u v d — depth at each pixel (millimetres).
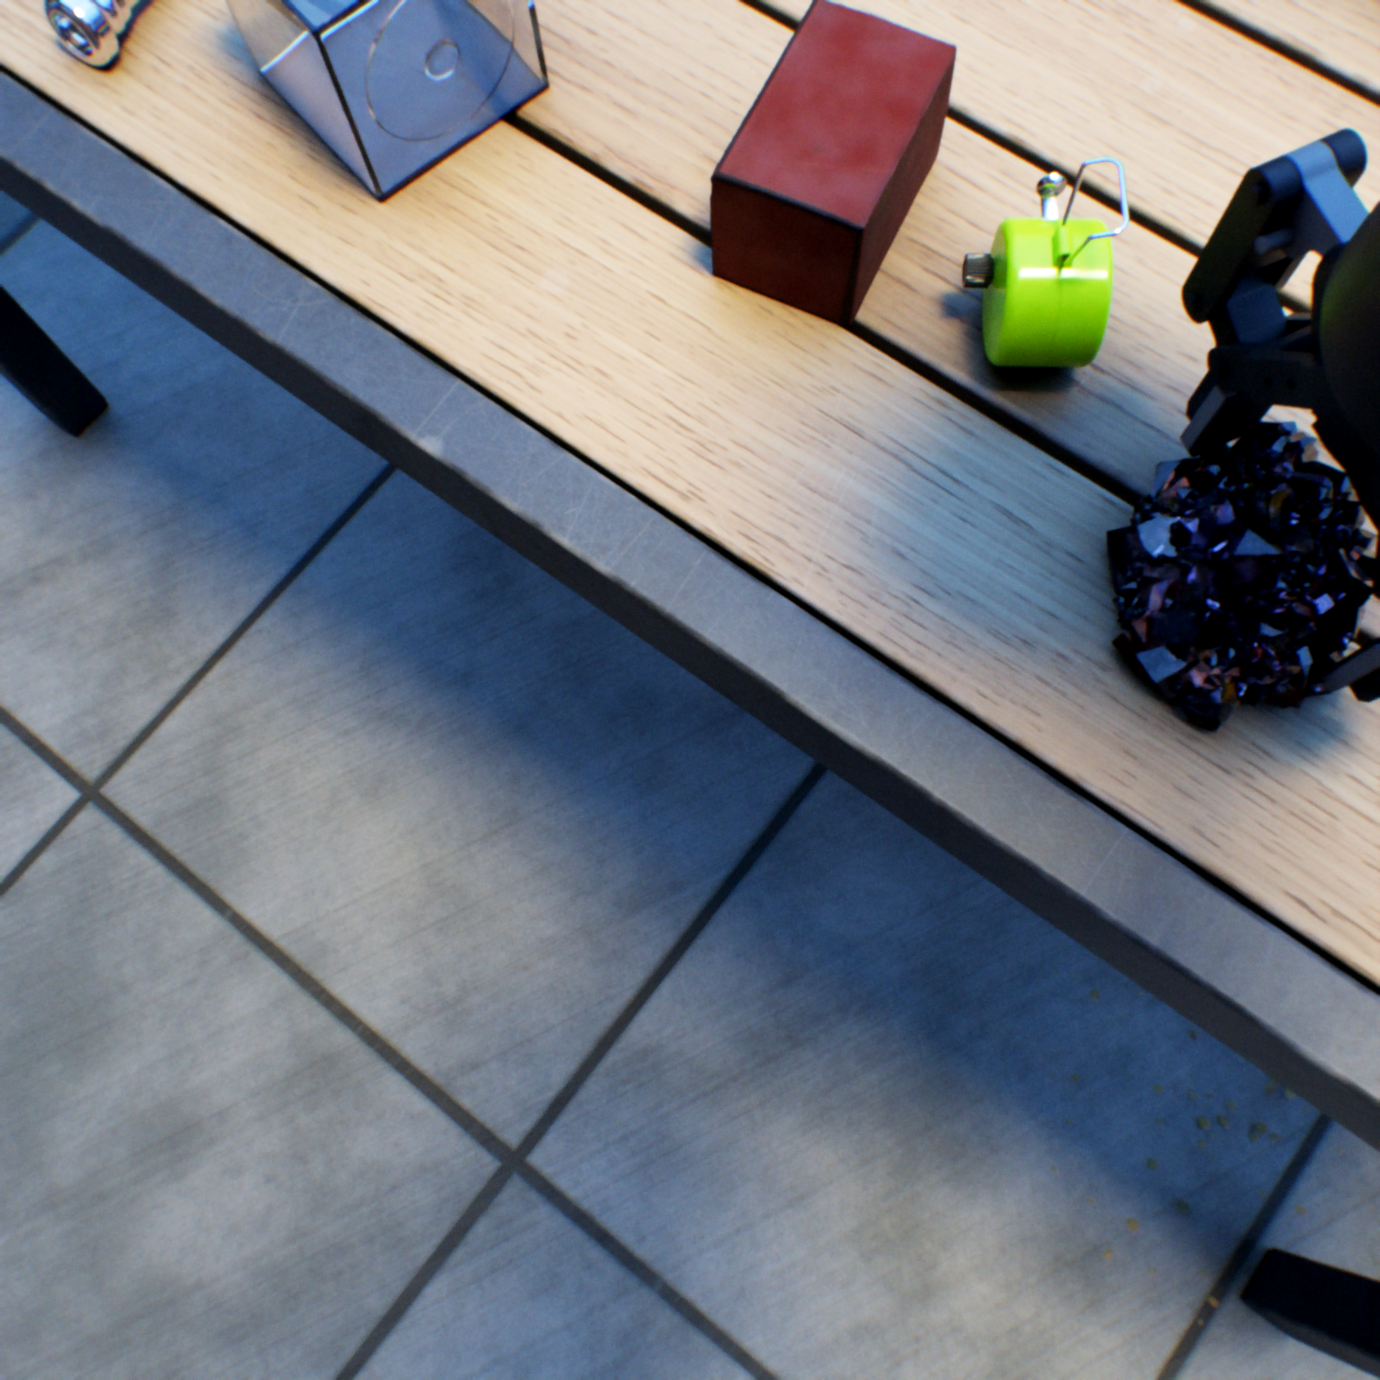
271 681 1156
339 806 1120
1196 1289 989
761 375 413
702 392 412
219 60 458
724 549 398
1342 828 364
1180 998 376
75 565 1197
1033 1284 992
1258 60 448
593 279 426
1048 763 374
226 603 1182
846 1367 977
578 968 1073
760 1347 982
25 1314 1000
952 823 376
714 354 416
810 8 394
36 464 1231
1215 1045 1044
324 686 1154
